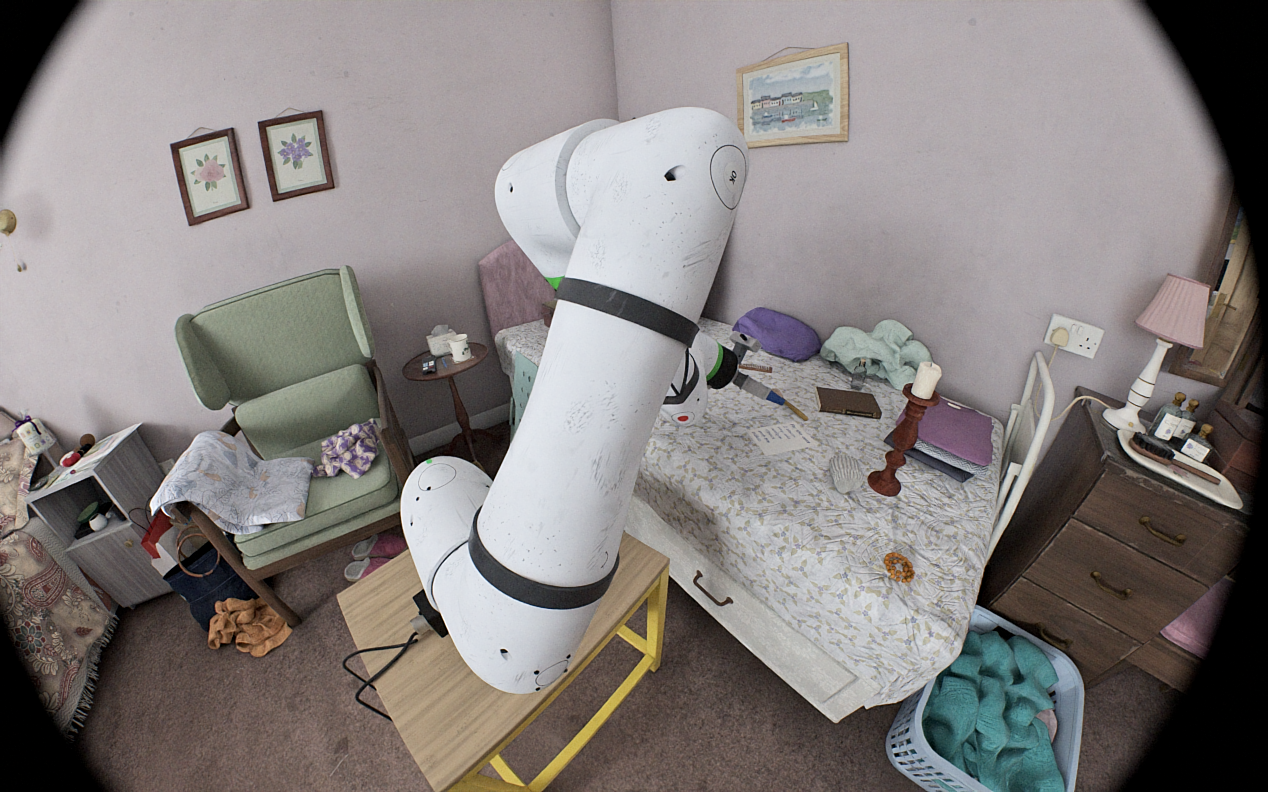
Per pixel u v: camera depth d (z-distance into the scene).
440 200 1.385
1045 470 0.607
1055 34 0.320
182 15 0.473
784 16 0.848
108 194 0.553
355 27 0.877
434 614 0.393
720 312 1.648
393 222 1.303
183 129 0.661
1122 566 0.295
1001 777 0.257
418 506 0.351
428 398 1.678
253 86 0.760
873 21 0.655
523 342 1.522
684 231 0.197
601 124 0.257
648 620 0.640
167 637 0.643
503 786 0.365
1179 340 0.233
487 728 0.312
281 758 0.471
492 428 1.919
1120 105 0.277
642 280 0.199
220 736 0.455
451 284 1.558
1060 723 0.281
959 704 0.396
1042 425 0.438
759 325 1.319
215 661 0.640
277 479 0.830
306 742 0.528
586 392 0.212
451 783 0.251
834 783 0.463
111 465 0.642
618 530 0.245
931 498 0.561
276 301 0.924
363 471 0.936
